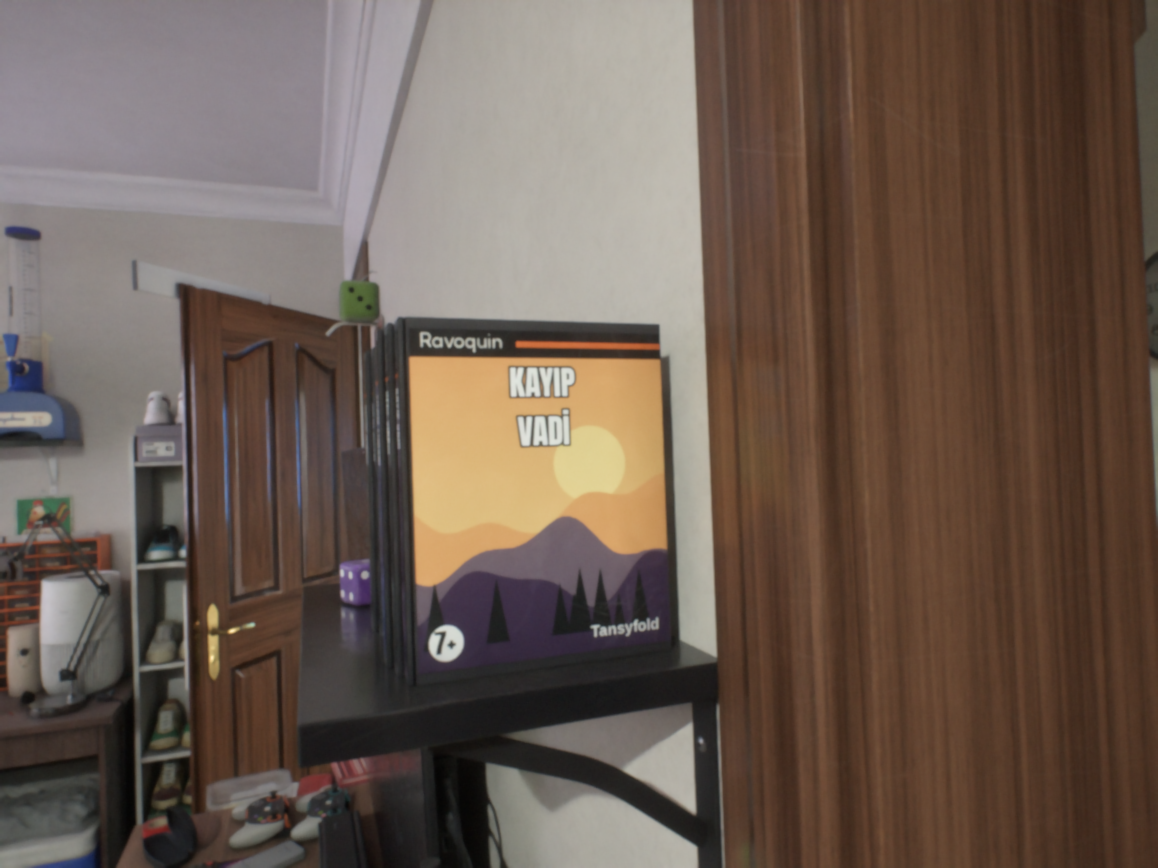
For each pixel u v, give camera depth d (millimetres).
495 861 861
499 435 357
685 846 415
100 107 2347
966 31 297
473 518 352
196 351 2368
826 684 284
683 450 405
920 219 286
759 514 314
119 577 2686
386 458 373
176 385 3028
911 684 278
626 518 379
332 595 573
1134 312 326
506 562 357
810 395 287
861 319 275
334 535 2984
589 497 372
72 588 2531
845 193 280
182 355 2357
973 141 297
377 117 1725
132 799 2718
